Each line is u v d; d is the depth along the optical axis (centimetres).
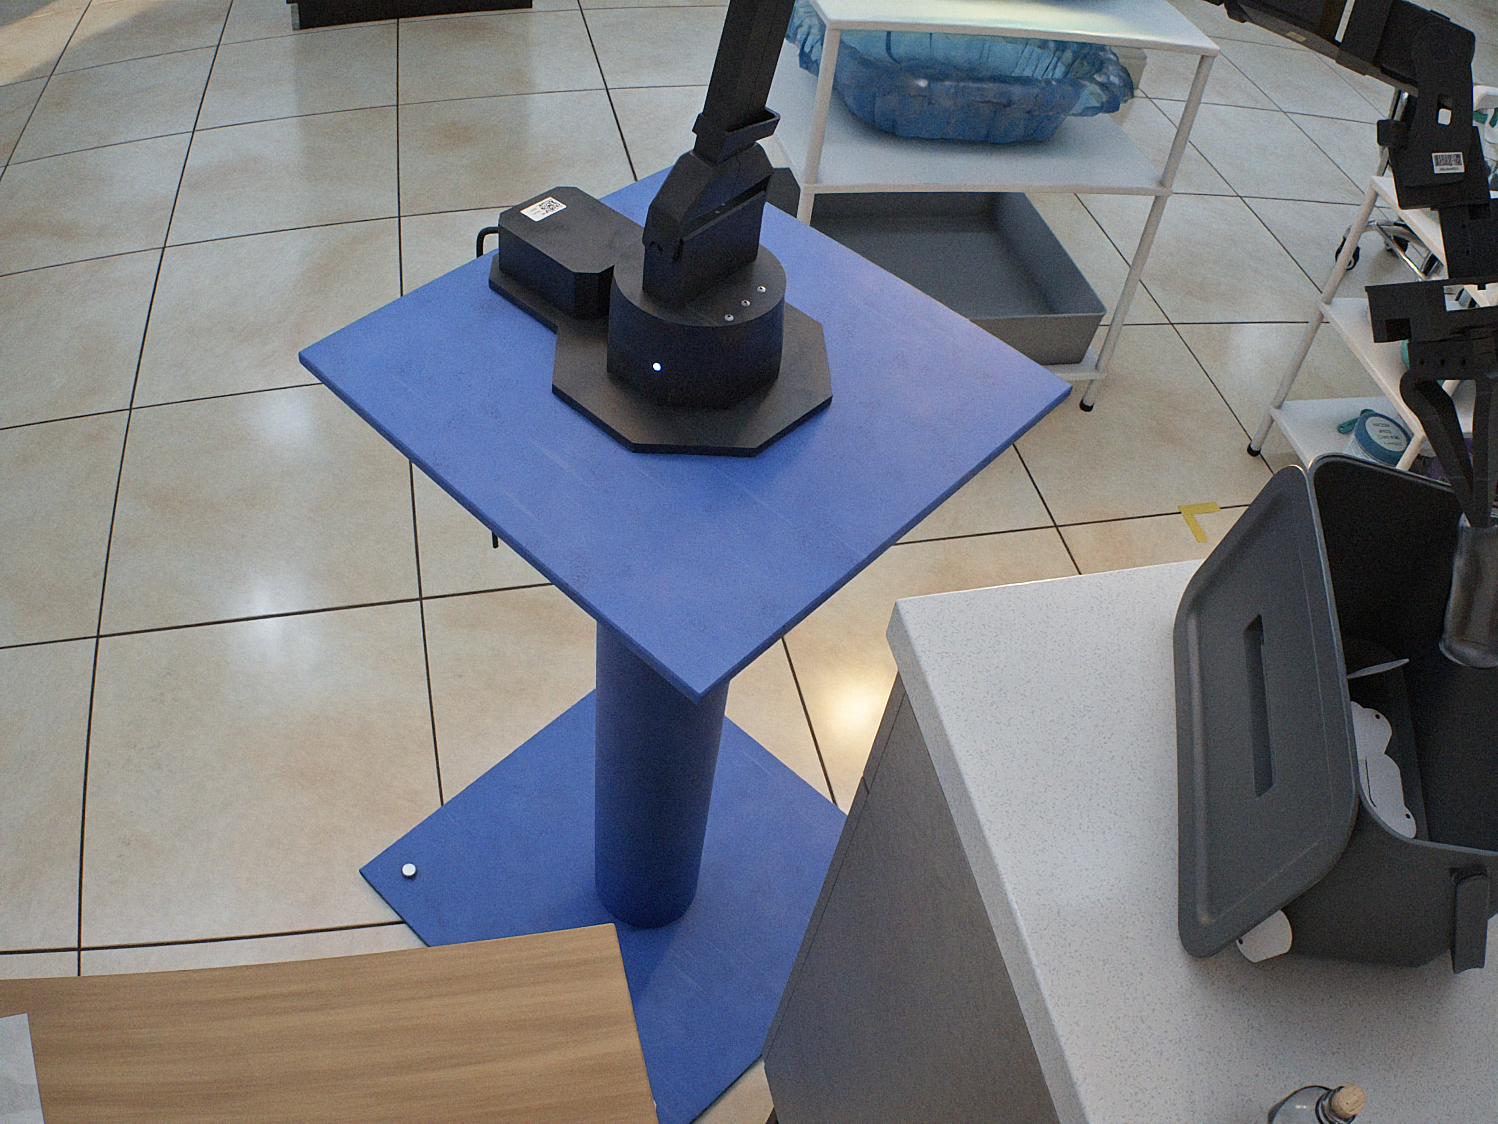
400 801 163.0
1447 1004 60.2
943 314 99.5
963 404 92.3
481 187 261.3
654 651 74.5
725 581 78.6
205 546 188.0
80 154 264.5
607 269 90.2
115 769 159.7
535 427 86.1
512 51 307.8
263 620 179.9
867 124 192.2
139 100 283.2
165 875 150.5
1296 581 63.6
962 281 236.7
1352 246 189.3
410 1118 53.0
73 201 250.5
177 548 187.1
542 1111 54.2
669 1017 146.0
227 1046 53.9
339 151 268.4
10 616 174.2
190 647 175.0
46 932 141.8
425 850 157.3
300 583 185.3
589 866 158.6
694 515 82.1
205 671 172.6
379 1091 53.7
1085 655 75.0
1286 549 65.9
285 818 158.9
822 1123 109.6
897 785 79.8
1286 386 214.8
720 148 74.9
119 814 155.2
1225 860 61.6
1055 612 77.1
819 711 180.0
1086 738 70.9
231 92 286.5
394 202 255.2
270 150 267.5
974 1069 70.4
